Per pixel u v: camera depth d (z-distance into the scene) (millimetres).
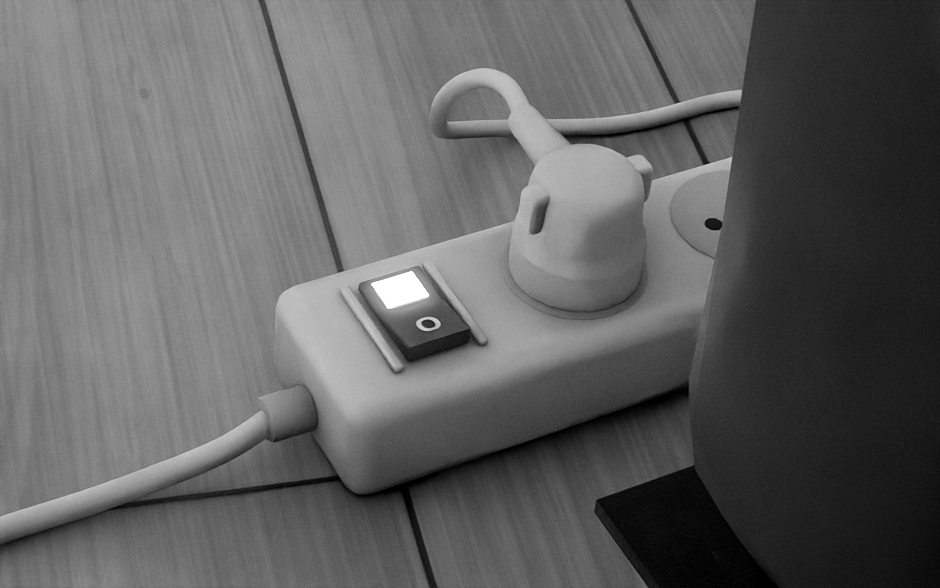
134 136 705
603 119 720
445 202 694
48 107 713
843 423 366
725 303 386
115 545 586
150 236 673
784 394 374
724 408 397
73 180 688
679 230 634
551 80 741
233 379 633
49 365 631
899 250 336
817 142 337
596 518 605
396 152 709
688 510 466
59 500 585
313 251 673
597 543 599
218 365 636
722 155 720
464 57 747
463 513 603
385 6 764
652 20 770
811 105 335
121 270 661
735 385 389
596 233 590
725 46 762
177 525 593
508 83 627
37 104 713
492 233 629
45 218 675
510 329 601
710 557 458
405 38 752
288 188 693
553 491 611
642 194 596
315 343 594
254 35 747
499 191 699
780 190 352
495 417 600
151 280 659
